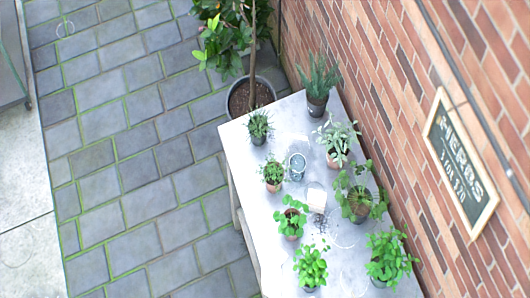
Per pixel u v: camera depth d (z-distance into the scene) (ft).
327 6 9.000
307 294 7.871
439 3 5.764
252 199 8.461
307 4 9.964
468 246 6.461
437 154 6.572
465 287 6.790
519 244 5.453
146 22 13.322
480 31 5.203
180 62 12.852
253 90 10.830
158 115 12.293
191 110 12.351
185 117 12.253
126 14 13.448
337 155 8.326
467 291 6.765
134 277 10.775
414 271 8.242
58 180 11.608
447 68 5.932
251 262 10.913
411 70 6.740
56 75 12.686
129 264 10.882
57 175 11.655
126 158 11.852
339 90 9.458
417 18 6.283
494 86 5.206
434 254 7.418
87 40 13.091
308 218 8.342
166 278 10.772
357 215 8.041
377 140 8.364
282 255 8.056
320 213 8.363
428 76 6.373
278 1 11.312
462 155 6.024
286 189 8.533
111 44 13.078
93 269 10.833
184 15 13.447
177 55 12.934
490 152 5.543
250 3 9.748
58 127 12.128
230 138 8.890
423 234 7.600
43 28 13.235
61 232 11.141
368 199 8.137
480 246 6.195
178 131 12.106
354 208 8.077
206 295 10.642
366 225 8.303
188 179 11.640
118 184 11.587
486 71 5.269
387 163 8.210
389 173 8.231
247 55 12.948
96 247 11.026
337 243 8.184
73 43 13.053
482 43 5.219
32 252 10.957
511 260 5.661
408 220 7.982
